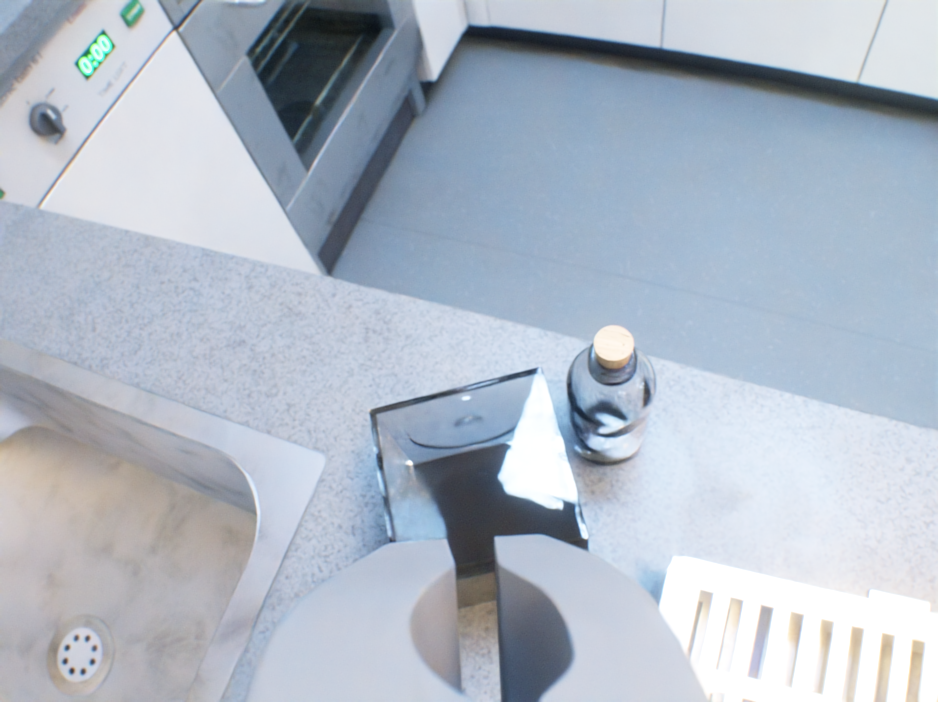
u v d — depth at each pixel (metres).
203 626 0.529
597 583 0.126
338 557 0.354
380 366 0.400
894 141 1.524
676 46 1.596
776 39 1.474
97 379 0.425
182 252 0.463
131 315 0.445
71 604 0.555
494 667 0.319
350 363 0.404
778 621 0.278
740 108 1.631
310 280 0.435
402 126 1.700
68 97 0.761
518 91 1.760
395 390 0.392
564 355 0.386
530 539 0.162
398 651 0.105
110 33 0.789
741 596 0.285
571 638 0.107
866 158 1.514
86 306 0.456
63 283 0.469
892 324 1.326
